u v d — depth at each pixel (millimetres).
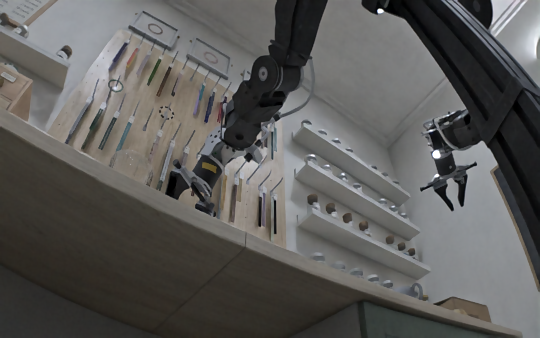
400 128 2496
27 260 614
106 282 635
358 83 2283
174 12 1872
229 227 523
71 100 1063
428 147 2190
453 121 672
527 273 1227
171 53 1616
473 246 1595
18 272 667
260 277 580
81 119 1050
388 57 2133
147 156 1143
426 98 2302
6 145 389
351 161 1894
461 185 802
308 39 549
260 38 2094
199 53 1743
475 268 1529
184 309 692
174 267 569
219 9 1966
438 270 1752
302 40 539
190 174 662
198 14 1965
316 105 2238
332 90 2332
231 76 1816
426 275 1816
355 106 2412
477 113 271
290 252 569
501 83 247
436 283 1727
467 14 350
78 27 1318
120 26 1500
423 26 396
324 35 2062
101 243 534
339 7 1929
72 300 731
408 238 1945
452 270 1663
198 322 739
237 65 1925
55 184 439
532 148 197
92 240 530
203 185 685
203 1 1930
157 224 487
